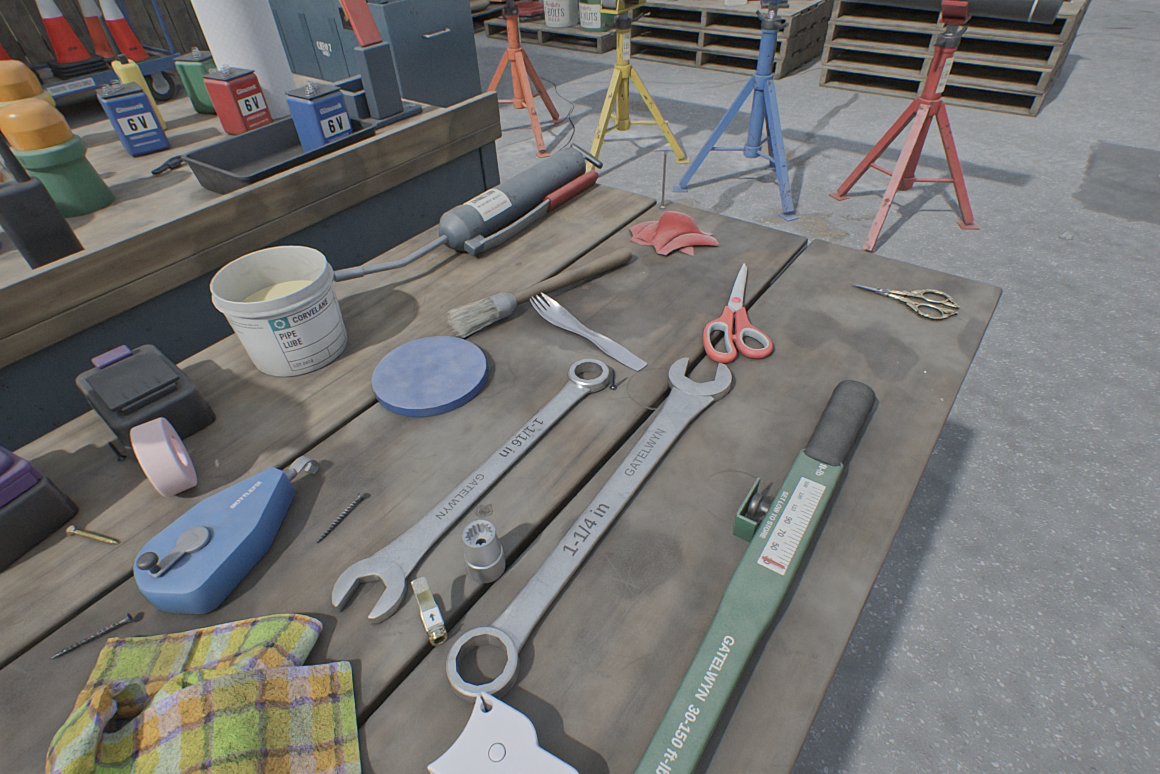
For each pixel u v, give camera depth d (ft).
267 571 1.668
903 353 2.249
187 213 2.526
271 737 1.278
